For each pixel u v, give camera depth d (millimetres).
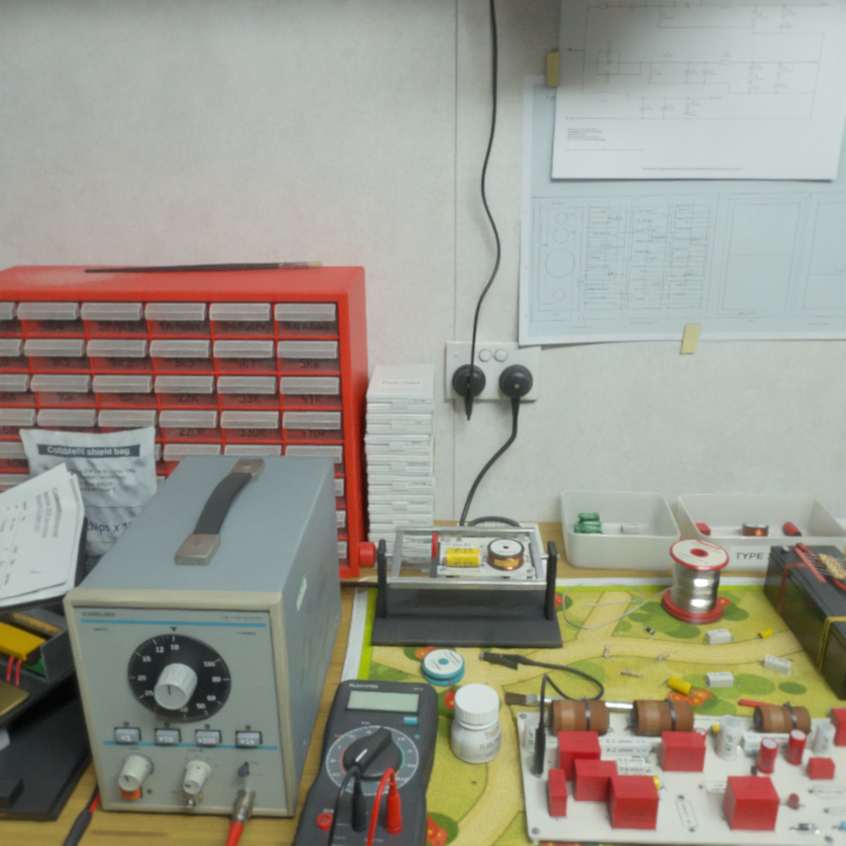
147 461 883
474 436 1029
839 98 866
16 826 617
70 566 758
